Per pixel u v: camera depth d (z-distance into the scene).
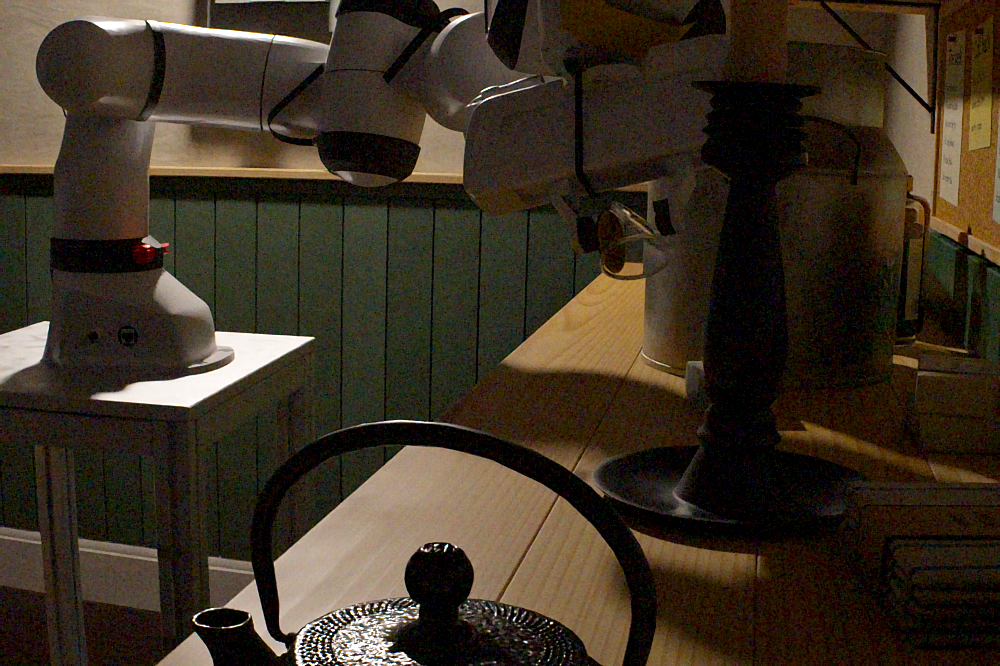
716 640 0.514
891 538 0.547
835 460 0.807
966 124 1.322
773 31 0.665
